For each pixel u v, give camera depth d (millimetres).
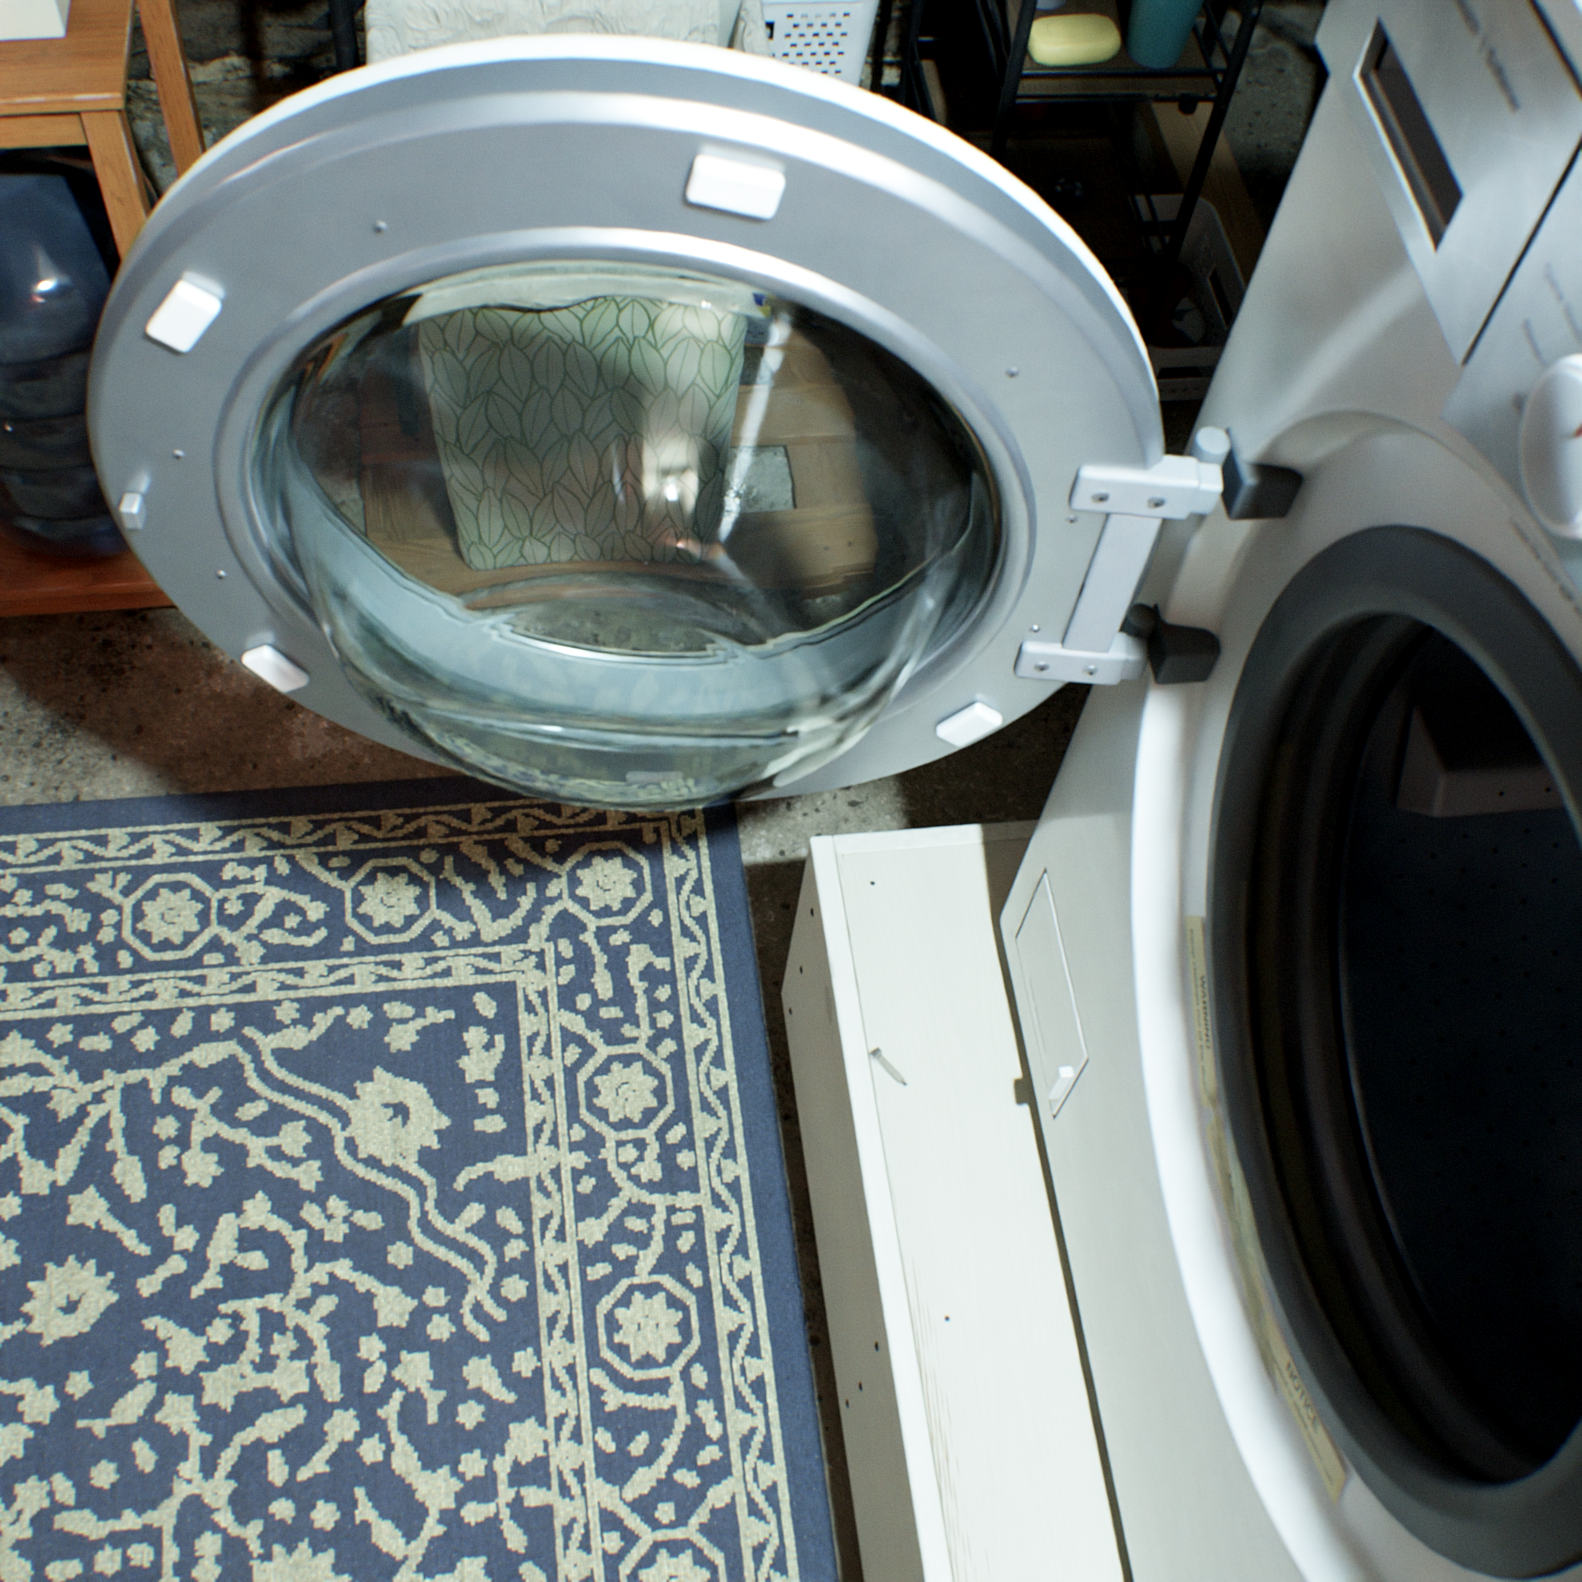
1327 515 897
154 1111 1719
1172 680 1062
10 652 1974
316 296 833
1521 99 623
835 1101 1501
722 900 1882
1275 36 2697
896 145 771
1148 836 1129
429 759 1175
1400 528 817
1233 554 1002
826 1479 1603
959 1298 1347
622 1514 1569
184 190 815
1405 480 814
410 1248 1674
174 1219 1669
